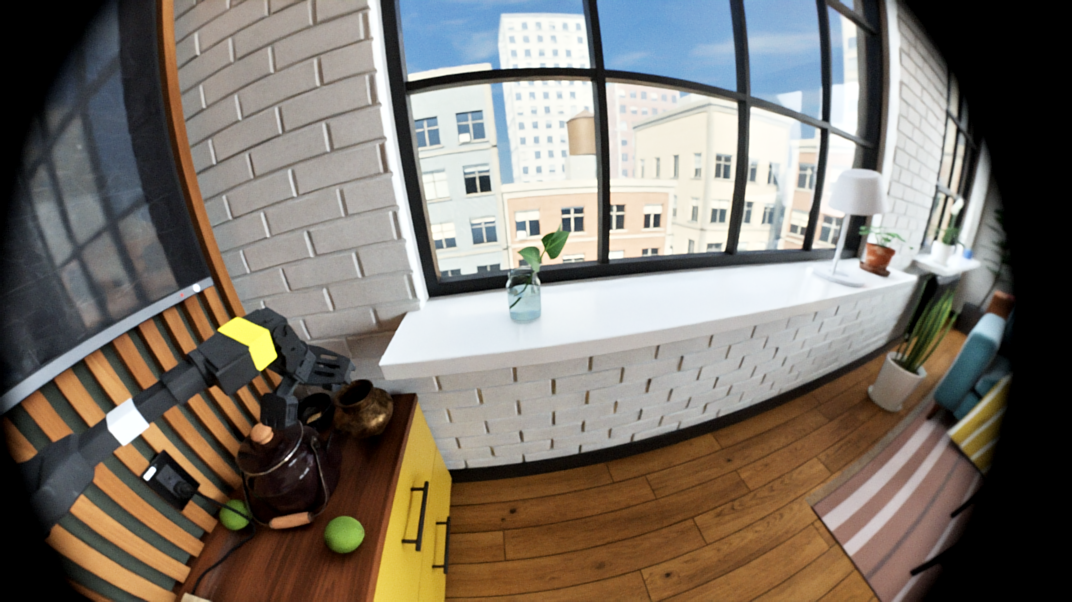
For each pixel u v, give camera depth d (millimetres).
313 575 287
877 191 354
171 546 226
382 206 523
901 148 416
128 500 180
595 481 926
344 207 521
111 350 223
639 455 992
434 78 476
